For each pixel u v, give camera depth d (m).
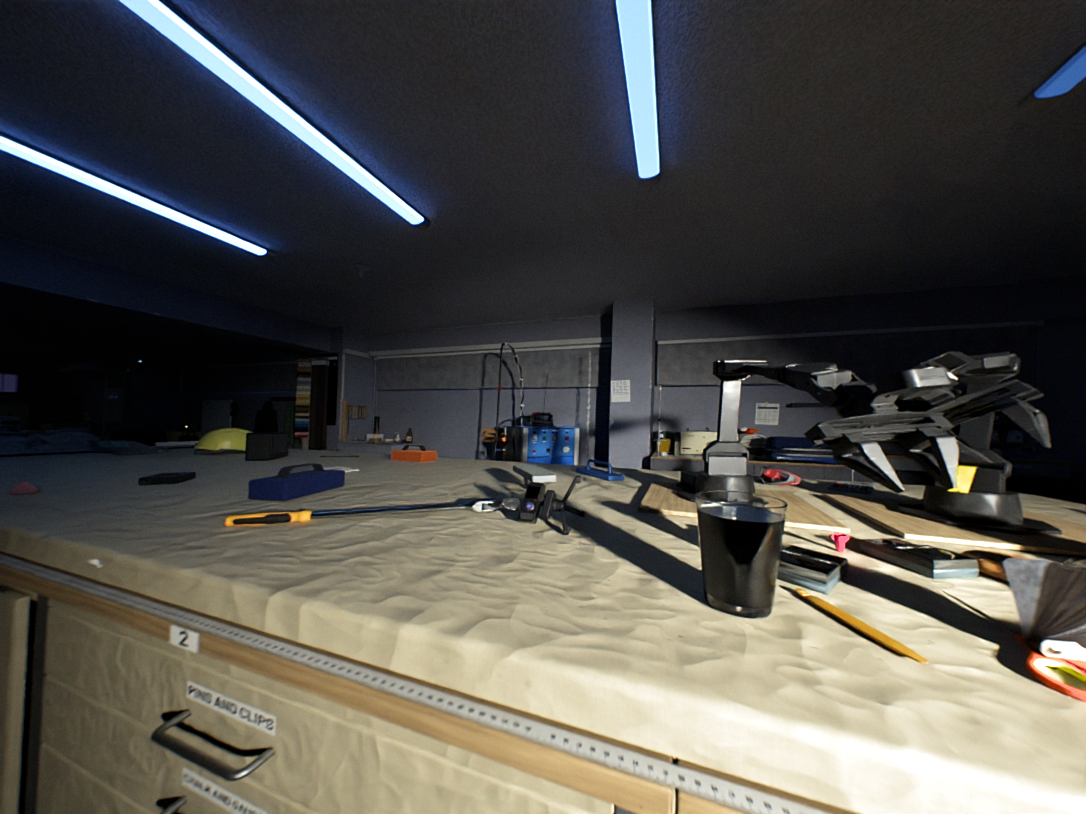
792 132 1.124
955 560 0.456
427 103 1.045
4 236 1.859
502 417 3.434
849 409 0.462
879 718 0.234
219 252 2.018
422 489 0.977
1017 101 1.004
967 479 0.698
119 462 1.415
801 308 2.584
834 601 0.390
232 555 0.488
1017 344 2.227
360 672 0.325
